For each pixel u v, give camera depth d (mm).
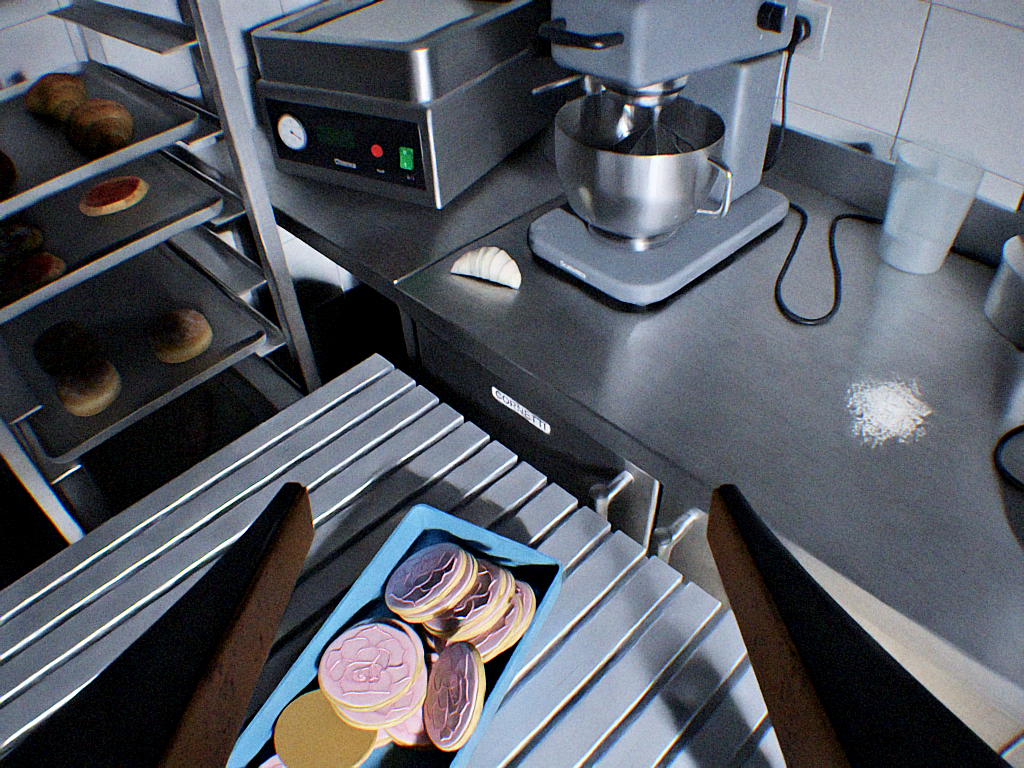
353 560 638
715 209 964
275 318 1548
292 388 1052
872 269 914
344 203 1082
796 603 97
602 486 749
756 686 538
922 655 553
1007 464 658
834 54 955
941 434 692
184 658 86
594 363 788
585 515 669
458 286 904
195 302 1045
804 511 630
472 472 712
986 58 804
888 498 636
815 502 637
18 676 547
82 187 904
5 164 663
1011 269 765
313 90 991
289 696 513
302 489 128
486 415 954
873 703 79
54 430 851
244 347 960
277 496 124
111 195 852
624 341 814
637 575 619
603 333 826
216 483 719
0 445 695
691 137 906
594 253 887
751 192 1000
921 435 691
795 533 613
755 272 912
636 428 714
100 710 76
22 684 543
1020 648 515
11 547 993
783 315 843
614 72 703
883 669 84
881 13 874
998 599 549
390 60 889
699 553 756
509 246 971
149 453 1097
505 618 532
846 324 828
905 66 890
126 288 1084
